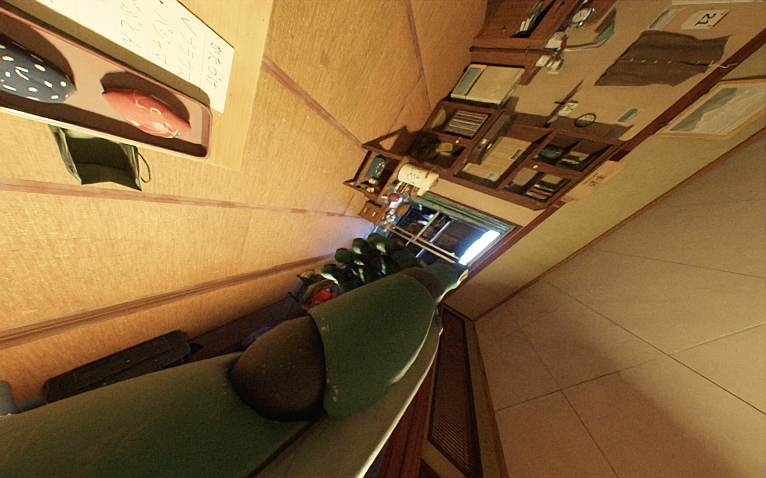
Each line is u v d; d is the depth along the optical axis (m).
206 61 0.202
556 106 1.495
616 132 1.362
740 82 1.068
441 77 1.398
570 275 1.462
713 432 0.527
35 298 0.615
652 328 0.811
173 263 0.879
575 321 1.128
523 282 1.827
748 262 0.731
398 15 0.837
